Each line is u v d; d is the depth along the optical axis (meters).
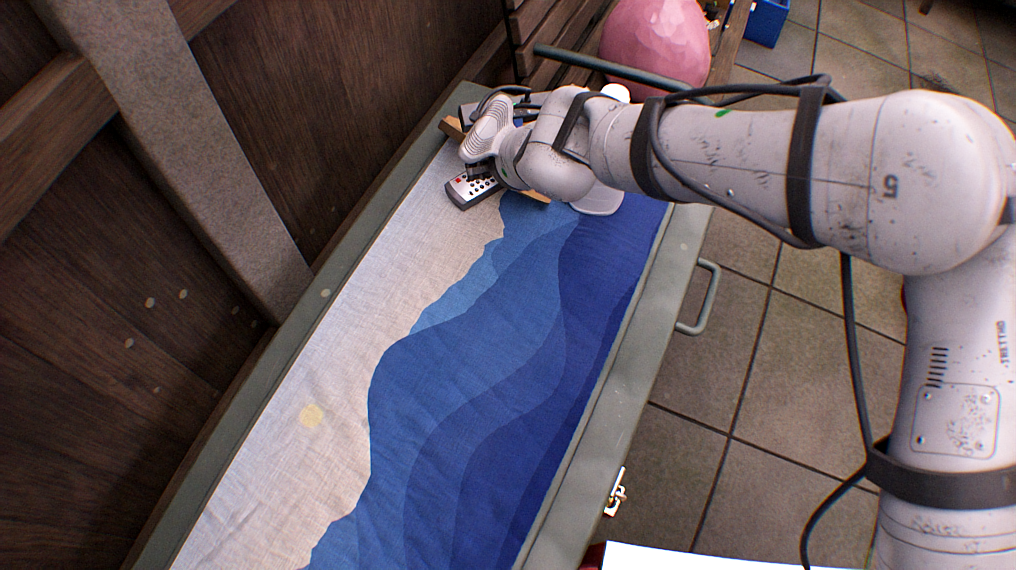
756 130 0.290
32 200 0.398
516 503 0.642
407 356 0.737
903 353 1.358
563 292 0.785
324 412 0.697
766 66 1.936
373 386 0.716
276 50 0.688
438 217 0.849
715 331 1.403
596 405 0.716
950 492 0.225
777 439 1.257
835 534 1.131
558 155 0.472
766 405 1.301
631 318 0.770
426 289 0.788
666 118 0.366
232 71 0.636
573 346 0.744
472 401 0.707
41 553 0.553
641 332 0.767
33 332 0.481
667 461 1.239
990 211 0.192
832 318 1.417
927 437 0.251
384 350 0.741
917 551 0.239
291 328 0.771
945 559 0.226
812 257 1.515
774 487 1.198
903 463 0.261
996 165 0.192
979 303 0.246
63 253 0.494
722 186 0.320
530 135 0.514
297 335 0.765
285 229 0.799
